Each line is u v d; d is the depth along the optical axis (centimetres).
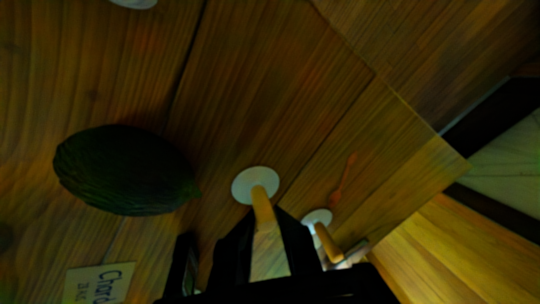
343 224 35.7
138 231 21.8
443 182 37.3
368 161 27.7
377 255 153.7
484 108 136.2
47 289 22.2
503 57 123.6
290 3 14.4
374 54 96.8
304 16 15.1
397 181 32.8
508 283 106.6
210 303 10.4
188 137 17.5
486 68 124.7
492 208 117.2
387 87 21.3
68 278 22.1
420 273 130.9
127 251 22.9
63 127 14.6
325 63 17.7
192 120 16.8
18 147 14.6
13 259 19.2
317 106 19.9
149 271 25.9
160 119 16.0
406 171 31.9
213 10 13.3
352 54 18.0
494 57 121.6
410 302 131.0
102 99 14.3
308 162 24.2
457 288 117.7
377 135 25.2
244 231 15.4
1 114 13.5
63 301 23.6
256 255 32.3
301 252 12.5
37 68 12.7
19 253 19.1
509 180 117.5
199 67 14.8
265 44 15.3
